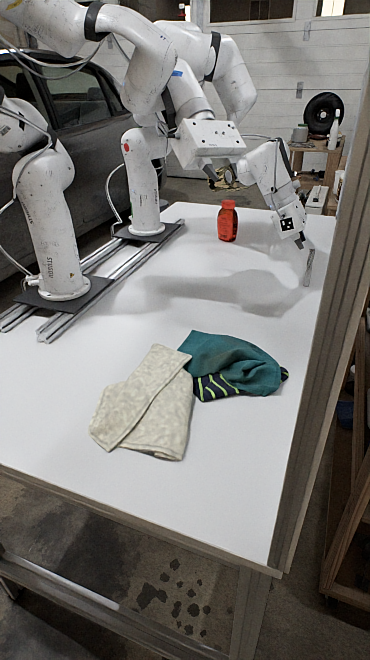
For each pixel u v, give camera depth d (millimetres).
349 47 3990
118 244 1228
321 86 4254
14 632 1008
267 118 4617
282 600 1061
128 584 1100
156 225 1261
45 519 1264
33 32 648
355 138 188
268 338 817
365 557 983
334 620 1021
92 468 552
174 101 719
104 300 965
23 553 1175
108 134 2983
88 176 2823
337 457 1265
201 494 516
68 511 1287
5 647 982
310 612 1036
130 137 1096
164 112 776
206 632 1002
